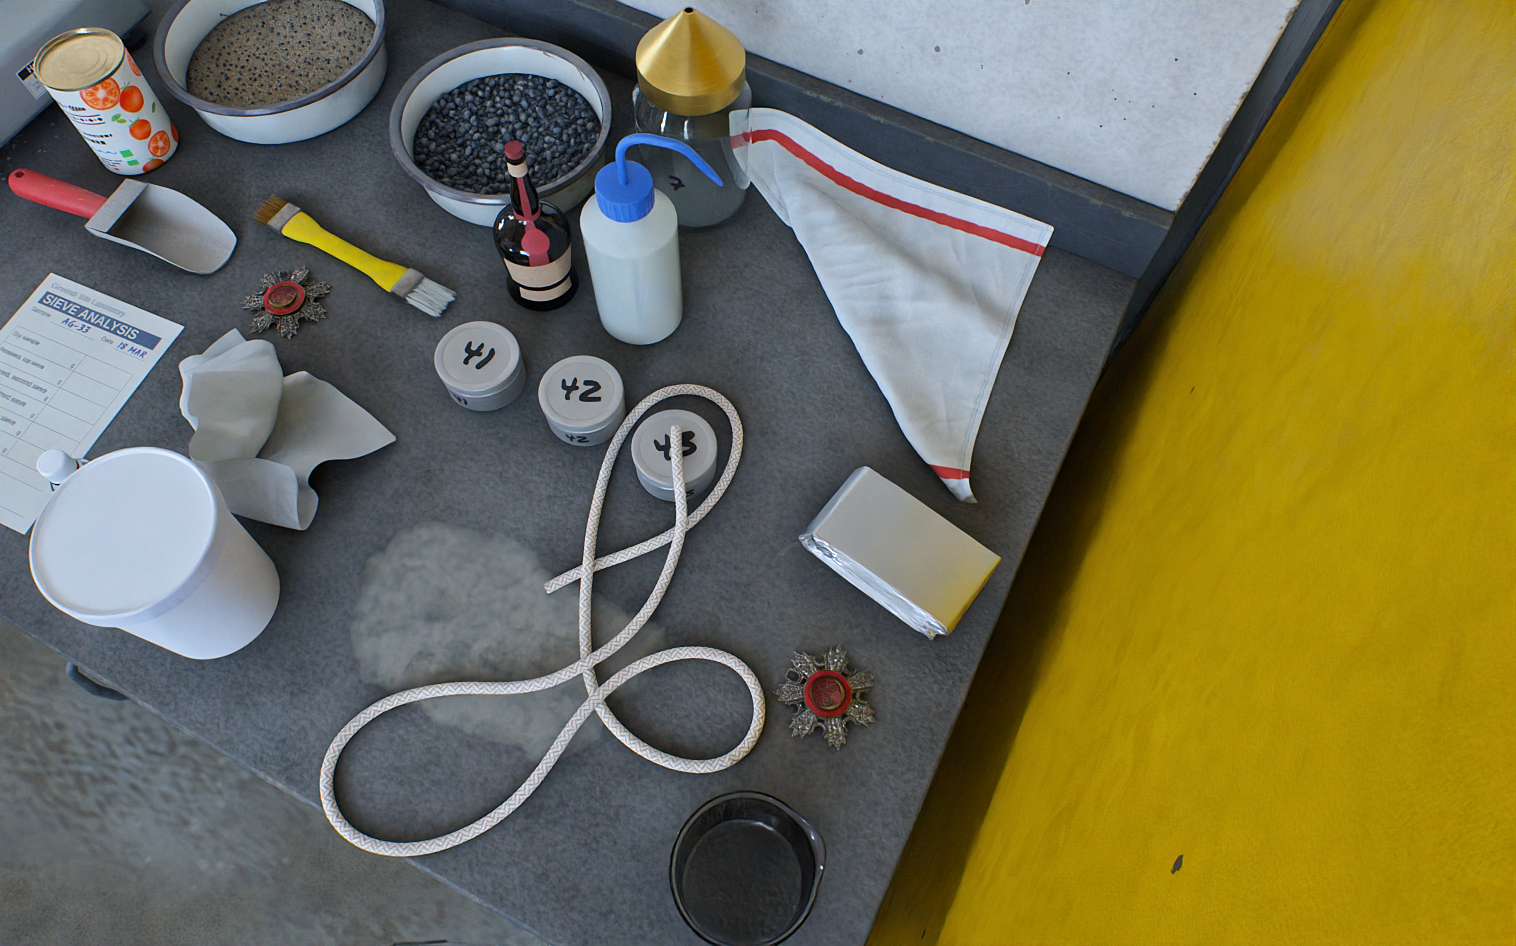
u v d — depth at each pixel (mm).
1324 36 786
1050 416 837
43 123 949
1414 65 486
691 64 765
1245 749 323
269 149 940
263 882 1450
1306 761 277
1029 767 636
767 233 914
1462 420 276
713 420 827
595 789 696
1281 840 270
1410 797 219
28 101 901
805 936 659
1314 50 806
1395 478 304
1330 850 242
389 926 1431
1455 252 333
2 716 1540
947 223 922
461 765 700
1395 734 238
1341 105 614
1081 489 991
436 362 801
